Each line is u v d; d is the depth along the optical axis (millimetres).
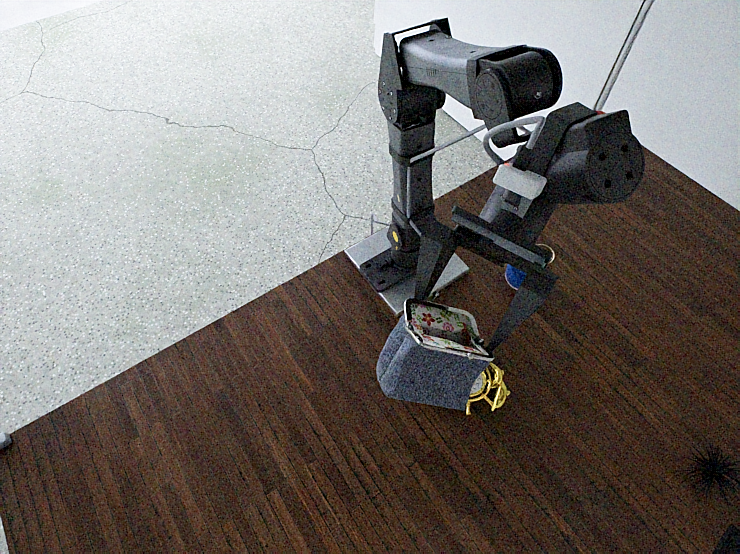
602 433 808
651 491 759
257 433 812
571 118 398
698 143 1589
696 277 978
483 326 920
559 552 714
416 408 834
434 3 2310
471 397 815
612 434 807
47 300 2018
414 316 486
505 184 390
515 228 452
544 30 1870
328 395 848
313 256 2132
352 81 2824
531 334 910
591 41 1729
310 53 2981
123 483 771
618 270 988
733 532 726
